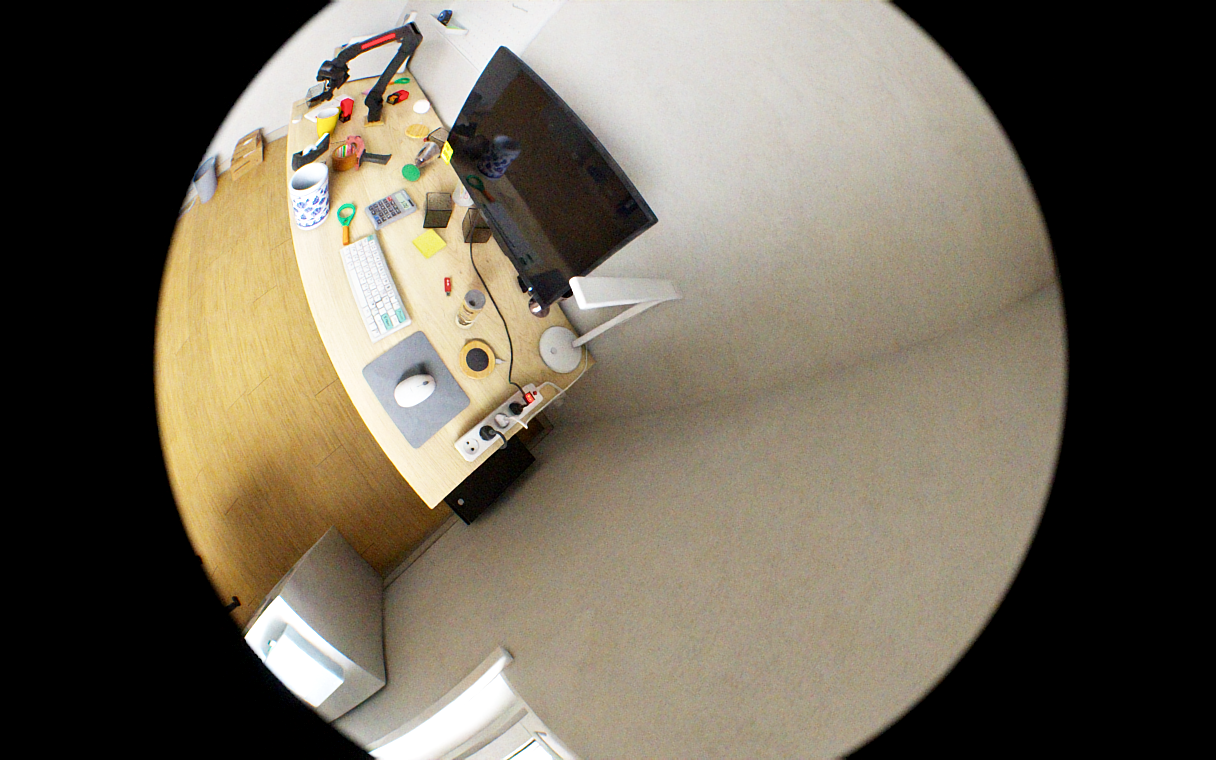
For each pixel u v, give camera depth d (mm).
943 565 81
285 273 679
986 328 185
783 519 328
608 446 919
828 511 284
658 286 512
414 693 177
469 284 711
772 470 429
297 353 723
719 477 502
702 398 809
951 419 198
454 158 488
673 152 486
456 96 639
